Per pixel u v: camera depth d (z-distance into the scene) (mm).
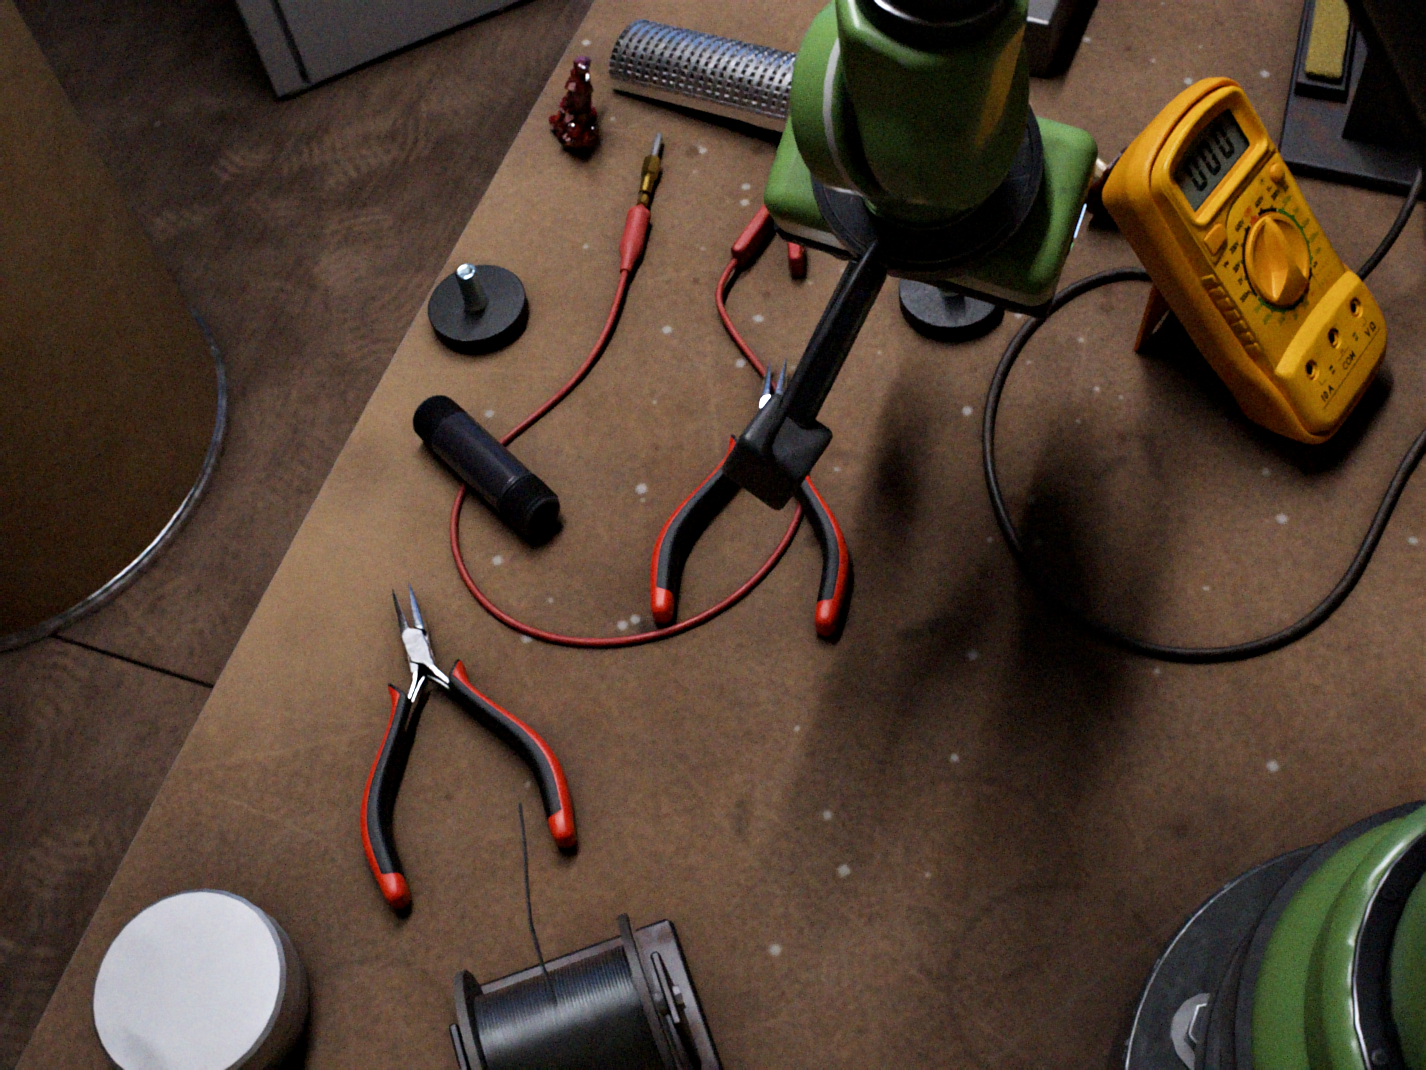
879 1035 503
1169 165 543
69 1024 529
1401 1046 318
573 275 693
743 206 706
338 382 1831
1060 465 615
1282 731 545
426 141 2039
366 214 1977
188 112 2122
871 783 551
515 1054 445
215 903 515
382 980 528
